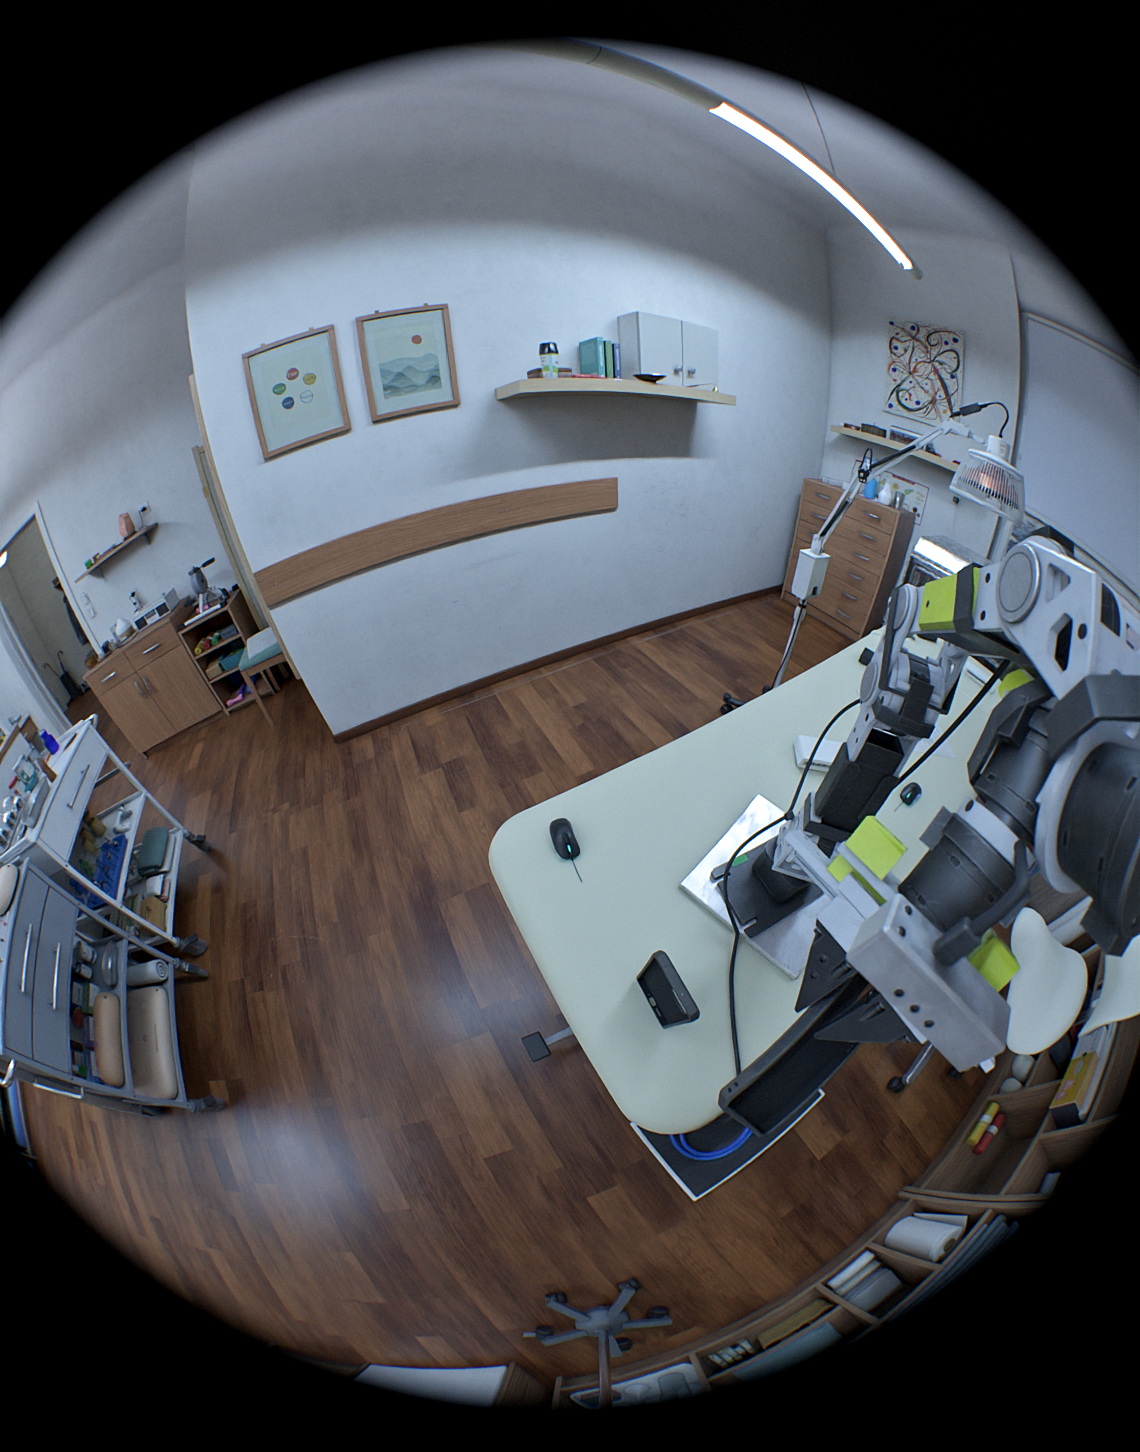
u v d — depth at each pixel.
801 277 0.995
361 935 1.113
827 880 0.176
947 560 1.035
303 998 0.924
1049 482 0.616
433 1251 0.327
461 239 0.639
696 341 1.132
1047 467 0.580
